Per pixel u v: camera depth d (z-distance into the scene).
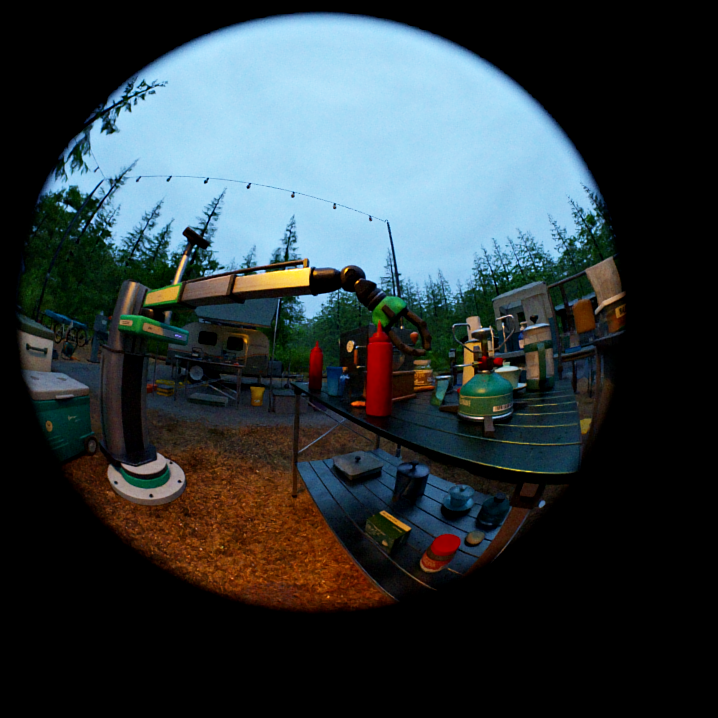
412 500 0.396
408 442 0.189
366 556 0.176
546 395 0.179
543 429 0.086
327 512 0.386
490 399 0.188
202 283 0.572
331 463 0.760
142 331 0.563
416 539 0.201
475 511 0.217
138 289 0.693
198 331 4.077
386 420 0.289
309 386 0.705
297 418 0.836
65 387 0.278
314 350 0.743
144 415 0.642
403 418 0.291
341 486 0.551
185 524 0.279
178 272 0.943
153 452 0.570
